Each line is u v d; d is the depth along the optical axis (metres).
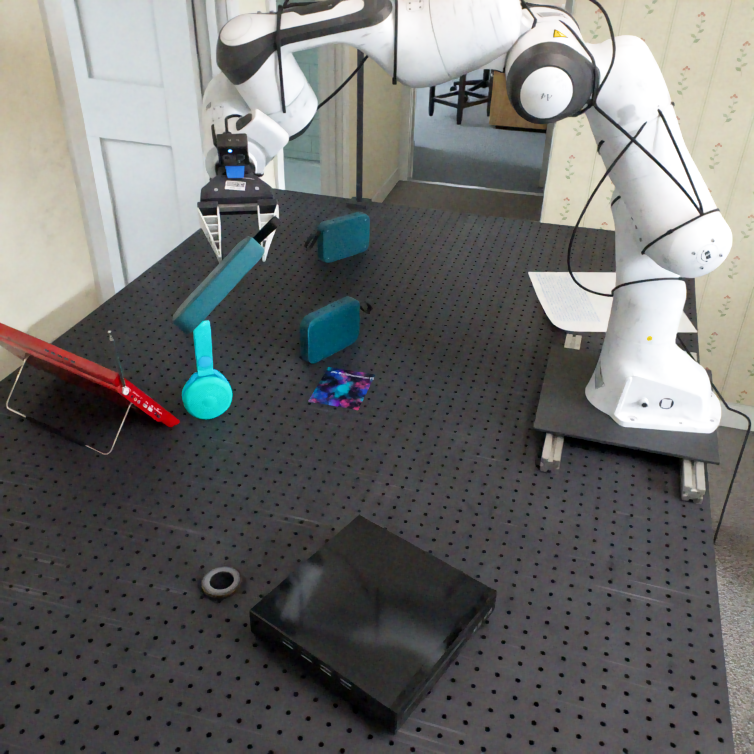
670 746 0.967
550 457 1.364
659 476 1.371
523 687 1.022
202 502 1.289
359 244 2.088
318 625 1.036
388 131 4.569
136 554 1.195
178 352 1.670
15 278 1.771
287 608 1.058
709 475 2.653
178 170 2.765
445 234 2.222
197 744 0.952
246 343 1.706
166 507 1.279
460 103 5.900
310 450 1.405
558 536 1.243
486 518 1.272
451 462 1.386
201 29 2.557
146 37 2.580
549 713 0.994
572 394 1.505
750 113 2.385
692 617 1.124
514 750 0.954
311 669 1.017
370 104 4.141
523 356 1.687
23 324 1.818
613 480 1.358
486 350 1.704
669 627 1.108
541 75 1.097
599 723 0.986
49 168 1.823
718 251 1.220
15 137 1.711
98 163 2.825
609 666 1.053
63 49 1.794
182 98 2.635
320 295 1.900
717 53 2.333
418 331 1.766
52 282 1.890
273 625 1.035
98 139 2.780
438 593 1.084
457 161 5.287
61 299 1.931
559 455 1.360
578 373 1.567
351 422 1.477
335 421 1.478
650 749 0.963
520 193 4.808
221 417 1.482
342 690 0.991
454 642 1.021
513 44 1.156
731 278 2.626
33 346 1.359
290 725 0.972
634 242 1.341
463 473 1.362
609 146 1.214
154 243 2.949
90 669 1.034
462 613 1.057
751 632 2.135
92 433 1.435
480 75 7.252
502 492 1.324
